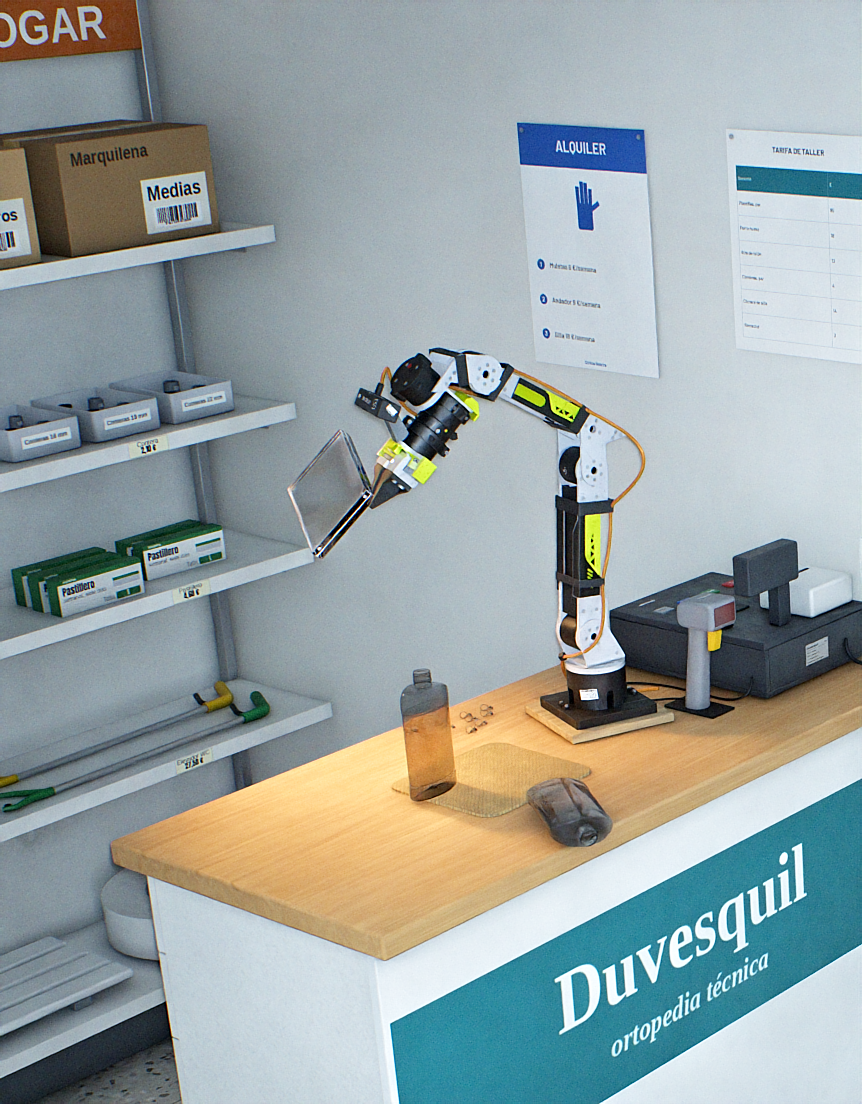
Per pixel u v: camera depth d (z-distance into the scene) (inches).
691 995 140.91
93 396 179.08
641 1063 138.32
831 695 148.35
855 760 149.86
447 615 180.92
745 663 147.44
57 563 174.91
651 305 157.41
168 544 180.04
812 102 144.36
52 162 162.80
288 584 191.81
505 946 126.47
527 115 159.11
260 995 127.00
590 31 153.35
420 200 168.05
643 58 151.37
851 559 154.28
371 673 188.95
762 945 145.79
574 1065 133.31
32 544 181.20
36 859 187.56
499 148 161.69
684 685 150.90
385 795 134.32
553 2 154.48
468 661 181.16
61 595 170.51
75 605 171.67
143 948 185.33
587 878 130.83
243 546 187.90
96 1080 178.57
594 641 141.41
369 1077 123.19
